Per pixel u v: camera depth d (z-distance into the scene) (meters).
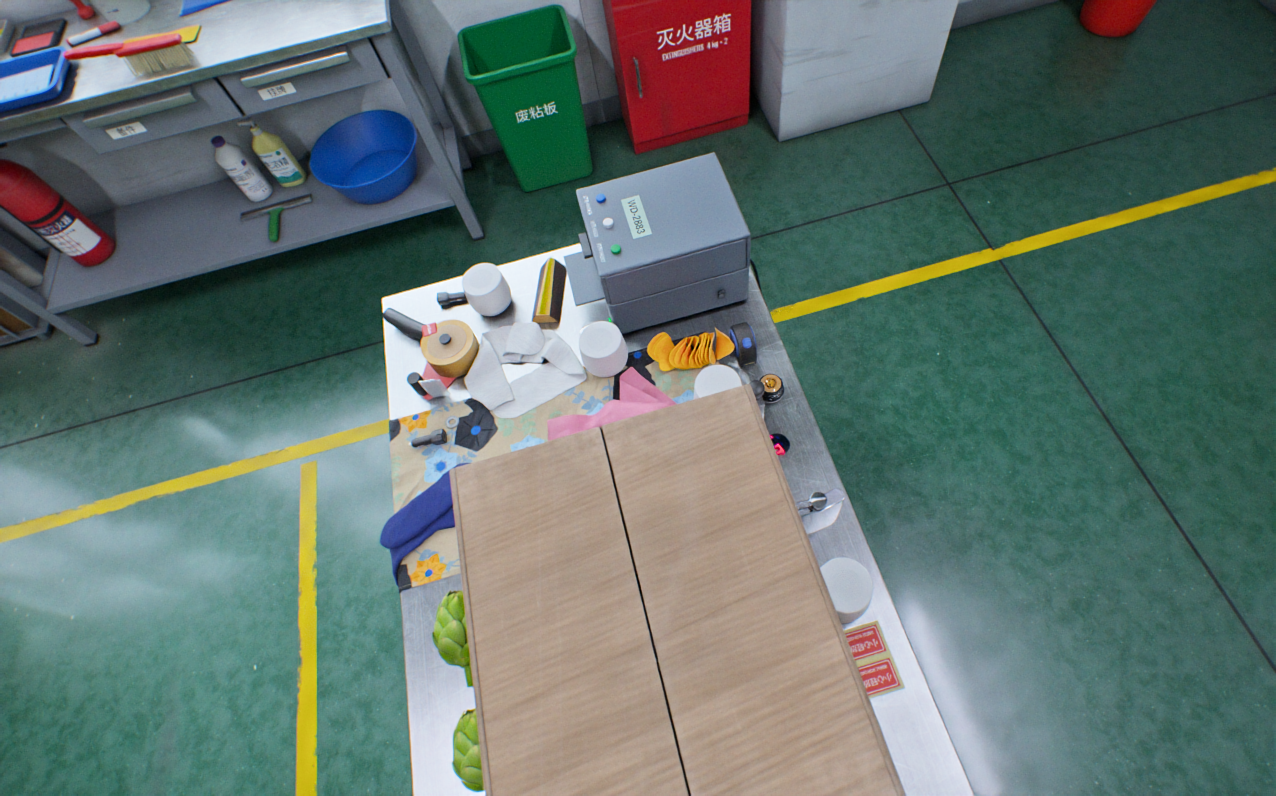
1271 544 1.627
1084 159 2.269
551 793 0.557
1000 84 2.482
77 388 2.234
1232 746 1.441
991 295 2.047
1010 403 1.872
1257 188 2.139
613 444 0.704
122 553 1.926
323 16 1.698
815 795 0.537
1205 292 1.978
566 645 0.613
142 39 1.619
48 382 2.259
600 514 0.669
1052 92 2.436
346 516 1.911
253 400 2.138
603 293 1.266
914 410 1.891
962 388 1.908
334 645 1.739
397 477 1.204
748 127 2.508
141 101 1.677
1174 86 2.389
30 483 2.073
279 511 1.940
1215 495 1.696
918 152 2.361
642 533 0.656
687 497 0.668
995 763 1.470
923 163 2.334
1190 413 1.805
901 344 1.997
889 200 2.269
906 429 1.866
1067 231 2.132
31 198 1.983
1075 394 1.865
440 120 2.344
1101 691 1.515
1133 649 1.549
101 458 2.090
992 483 1.769
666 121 2.394
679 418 0.712
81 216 2.131
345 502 1.933
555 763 0.567
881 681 0.969
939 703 1.536
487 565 0.656
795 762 0.549
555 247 2.319
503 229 2.385
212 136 2.248
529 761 0.570
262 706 1.684
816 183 2.339
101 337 2.332
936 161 2.332
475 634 0.625
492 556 0.660
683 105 2.356
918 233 2.189
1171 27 2.537
